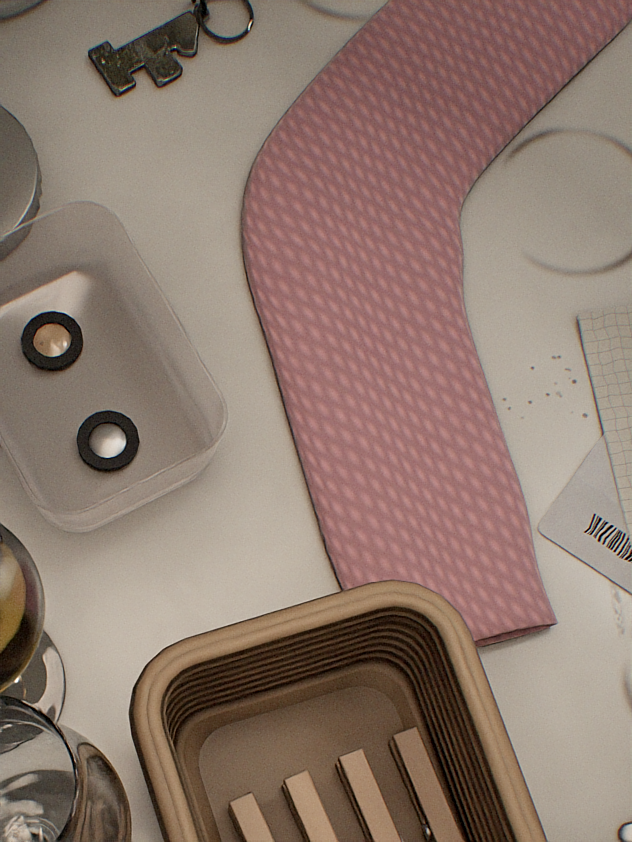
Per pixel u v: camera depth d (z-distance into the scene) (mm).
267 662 582
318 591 635
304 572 638
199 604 635
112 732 623
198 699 598
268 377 658
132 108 690
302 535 641
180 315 666
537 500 643
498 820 556
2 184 667
